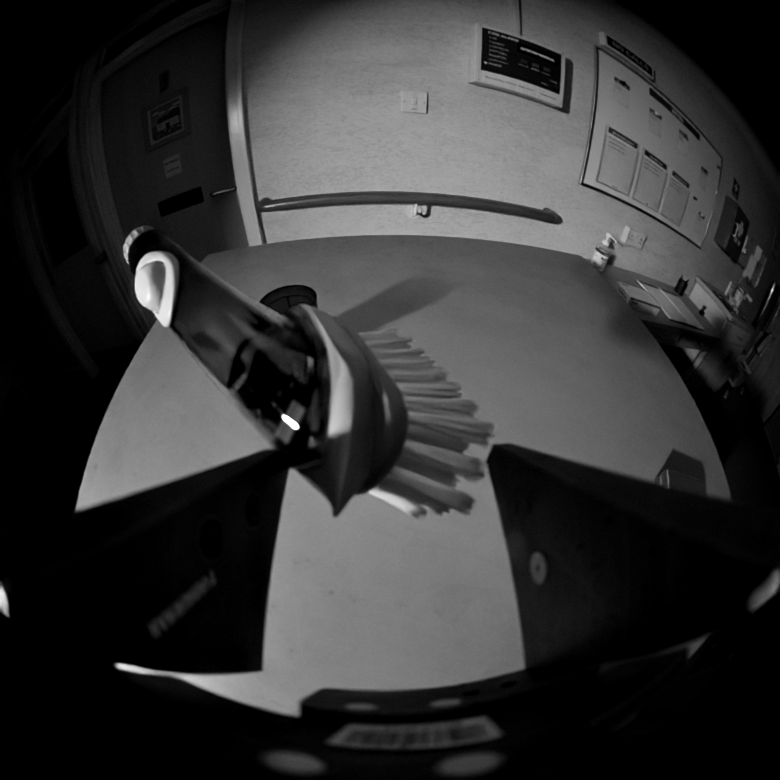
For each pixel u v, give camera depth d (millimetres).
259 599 57
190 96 524
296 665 178
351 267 621
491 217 998
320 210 964
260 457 79
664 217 809
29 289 746
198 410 370
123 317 1276
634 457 323
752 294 928
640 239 932
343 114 675
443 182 894
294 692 154
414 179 886
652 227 887
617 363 451
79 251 833
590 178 782
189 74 423
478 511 294
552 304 560
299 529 278
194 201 931
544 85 475
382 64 520
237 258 683
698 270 993
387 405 82
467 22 334
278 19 285
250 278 604
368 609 226
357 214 990
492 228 1037
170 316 95
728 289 962
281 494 87
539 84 478
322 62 494
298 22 320
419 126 721
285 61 464
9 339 922
